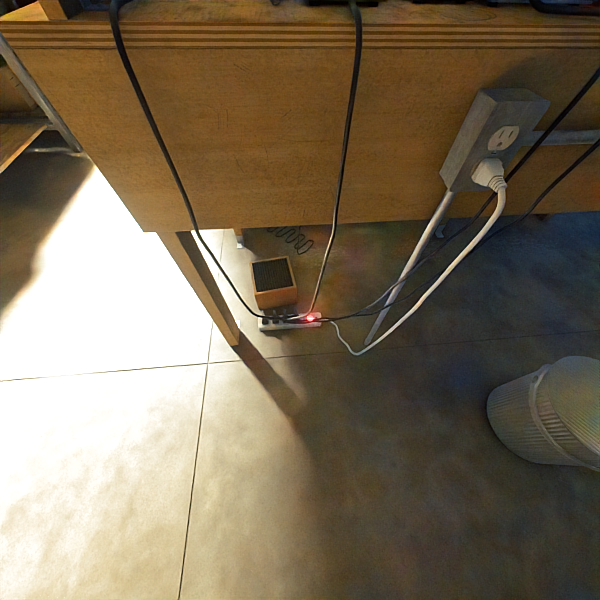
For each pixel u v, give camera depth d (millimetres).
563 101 335
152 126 293
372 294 1119
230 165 364
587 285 1172
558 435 625
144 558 653
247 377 910
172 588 626
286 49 267
